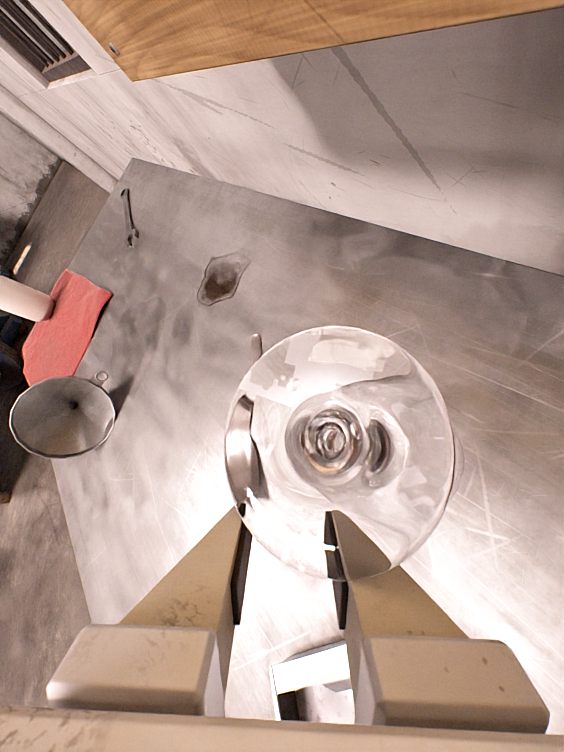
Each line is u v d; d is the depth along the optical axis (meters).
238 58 0.192
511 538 0.187
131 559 0.363
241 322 0.371
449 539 0.203
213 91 0.503
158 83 0.597
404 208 0.460
